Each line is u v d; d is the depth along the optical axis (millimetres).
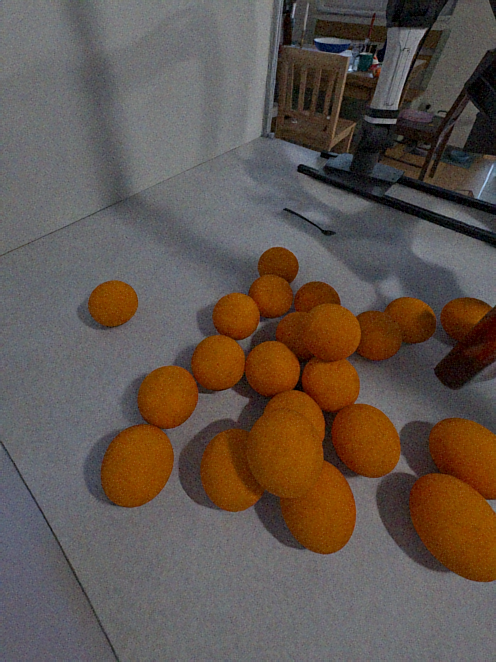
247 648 284
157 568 315
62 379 450
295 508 304
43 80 555
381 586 313
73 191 689
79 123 633
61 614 242
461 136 2957
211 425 411
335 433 365
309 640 289
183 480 366
